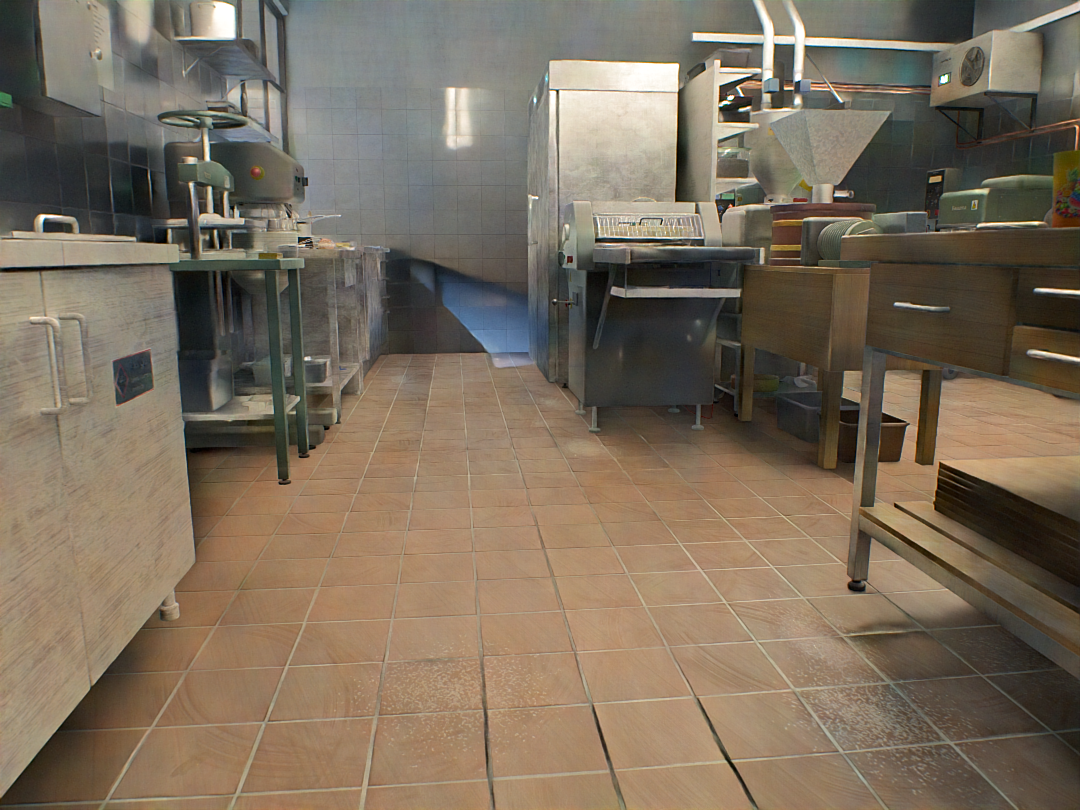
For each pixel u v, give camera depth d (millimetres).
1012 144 6428
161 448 1699
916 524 1855
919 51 6843
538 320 5590
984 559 1639
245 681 1603
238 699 1536
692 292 3183
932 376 3163
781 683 1596
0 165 2197
